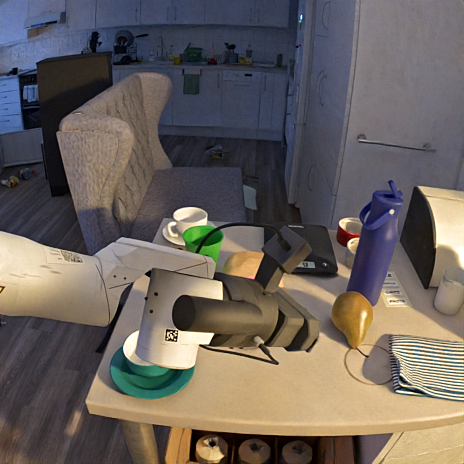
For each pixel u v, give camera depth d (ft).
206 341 1.330
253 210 10.328
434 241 2.675
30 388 5.098
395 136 5.123
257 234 3.375
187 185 7.496
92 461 4.215
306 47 8.222
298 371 2.098
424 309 2.560
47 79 8.966
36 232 8.952
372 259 2.376
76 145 4.121
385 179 5.470
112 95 5.338
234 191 7.331
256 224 1.443
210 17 13.976
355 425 1.788
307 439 3.540
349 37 4.692
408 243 3.157
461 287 2.345
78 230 9.111
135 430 2.094
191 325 1.132
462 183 5.190
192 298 1.156
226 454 3.343
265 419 1.819
